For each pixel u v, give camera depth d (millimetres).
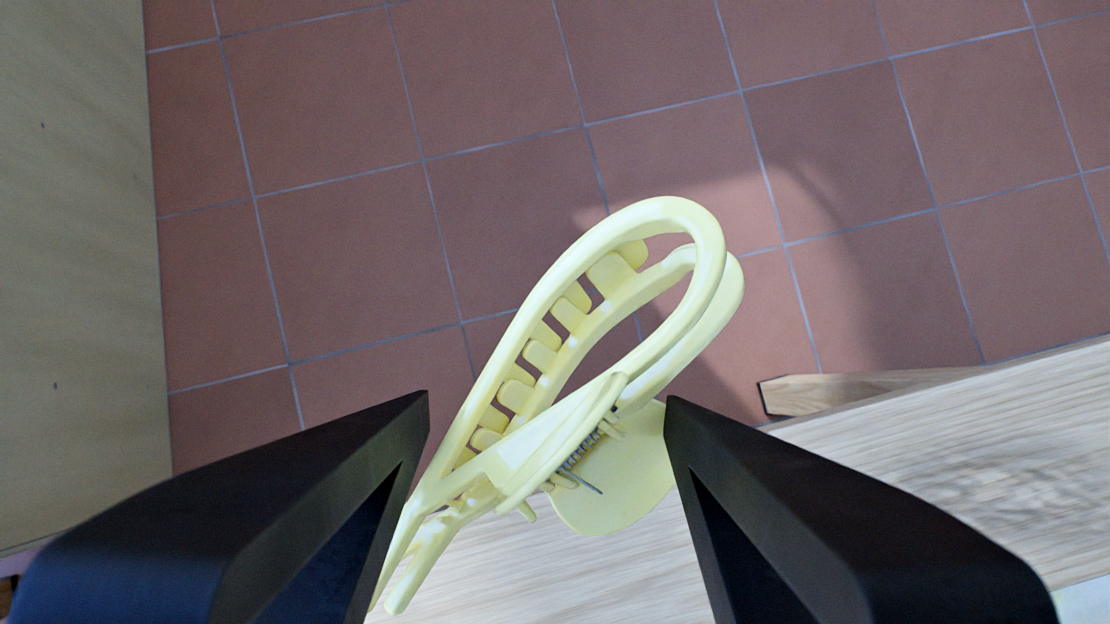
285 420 1172
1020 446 373
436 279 1215
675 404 136
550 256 1233
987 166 1306
